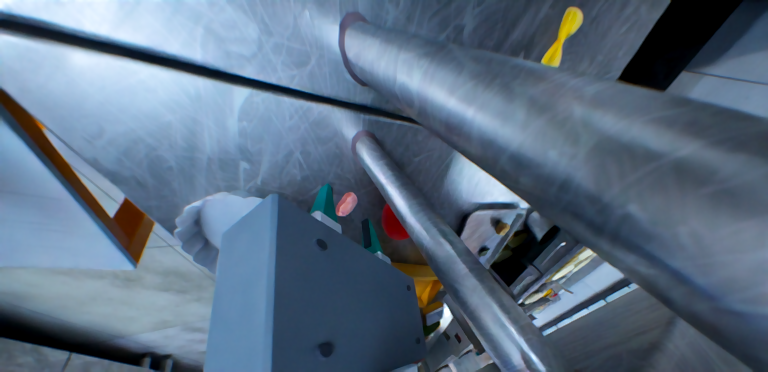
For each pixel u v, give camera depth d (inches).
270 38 5.37
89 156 5.52
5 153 7.69
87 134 5.24
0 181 8.11
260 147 6.99
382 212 10.64
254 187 7.83
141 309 37.43
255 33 5.21
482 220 17.07
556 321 81.77
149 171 6.24
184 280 36.88
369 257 4.45
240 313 2.37
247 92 5.91
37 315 30.69
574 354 5.24
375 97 7.36
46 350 30.04
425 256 5.12
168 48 4.83
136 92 5.09
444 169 11.25
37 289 28.29
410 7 6.07
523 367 3.18
